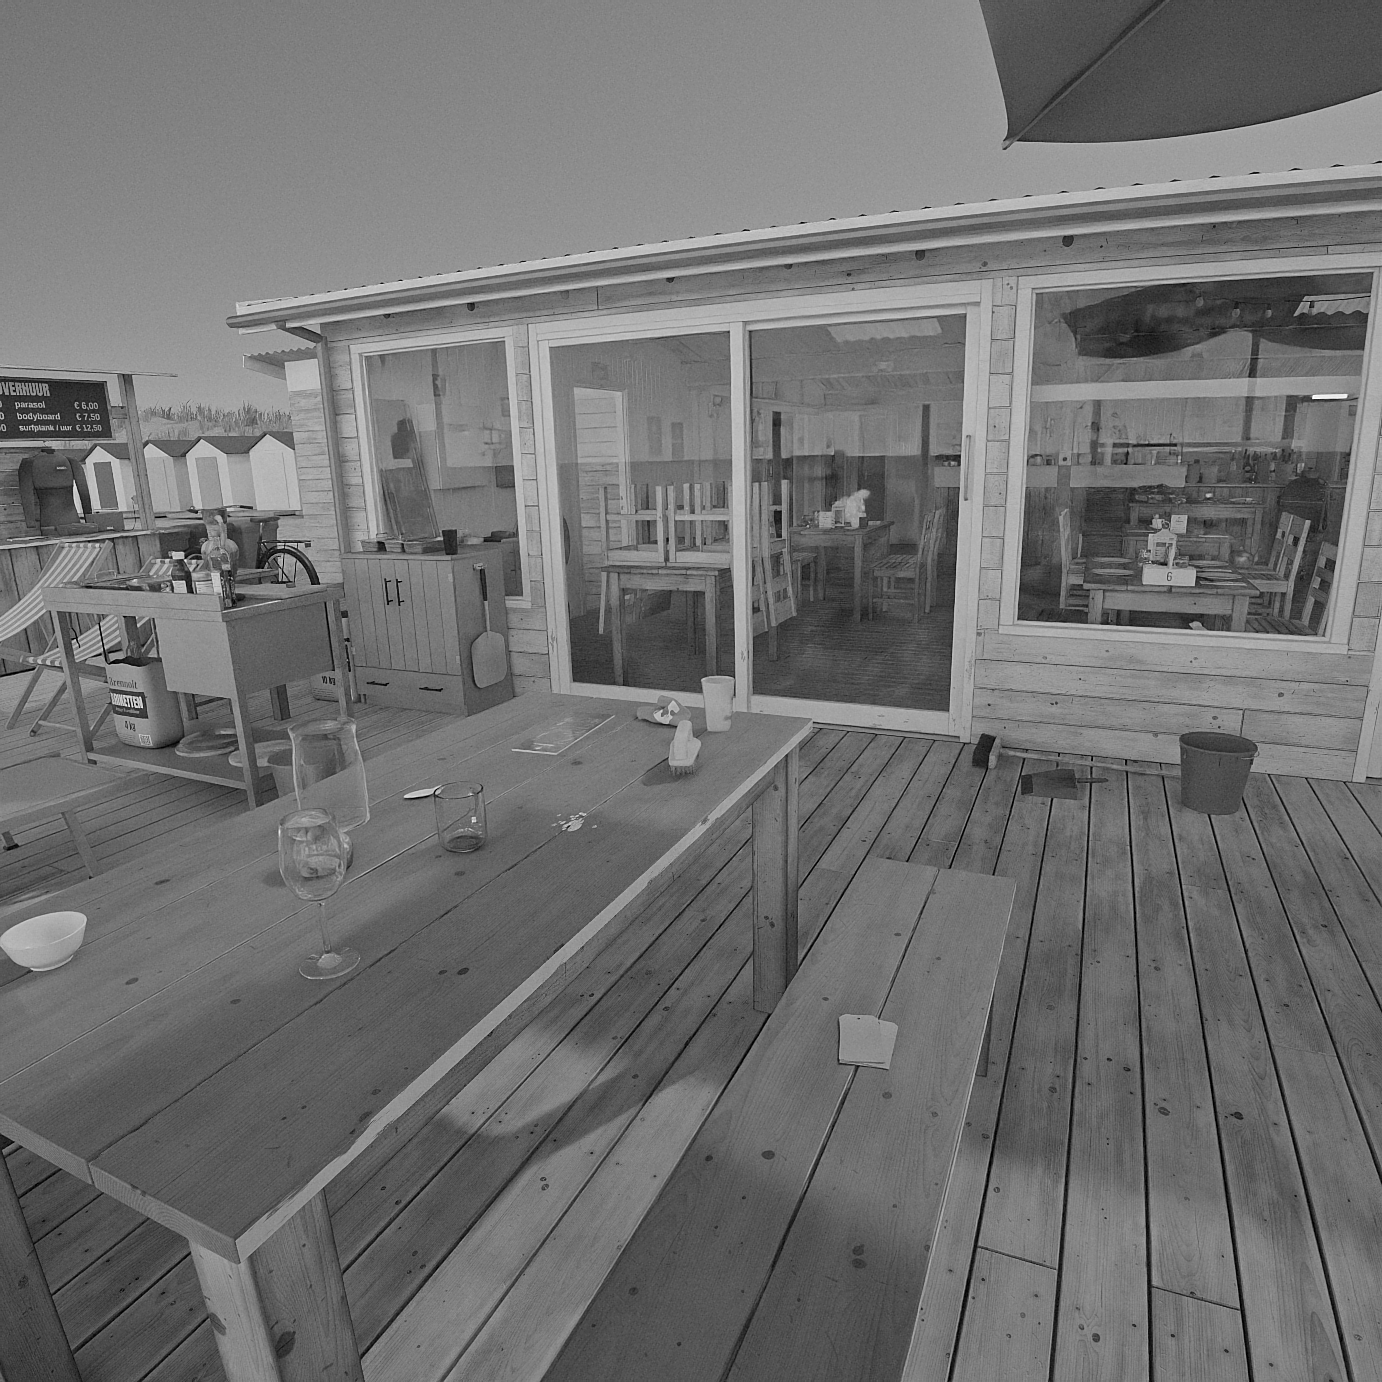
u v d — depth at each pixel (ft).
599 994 7.630
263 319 15.960
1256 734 12.234
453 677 15.989
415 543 15.902
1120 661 12.747
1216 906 8.754
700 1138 3.986
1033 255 11.898
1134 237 11.352
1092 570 14.566
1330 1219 5.056
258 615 11.100
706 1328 3.073
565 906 4.059
